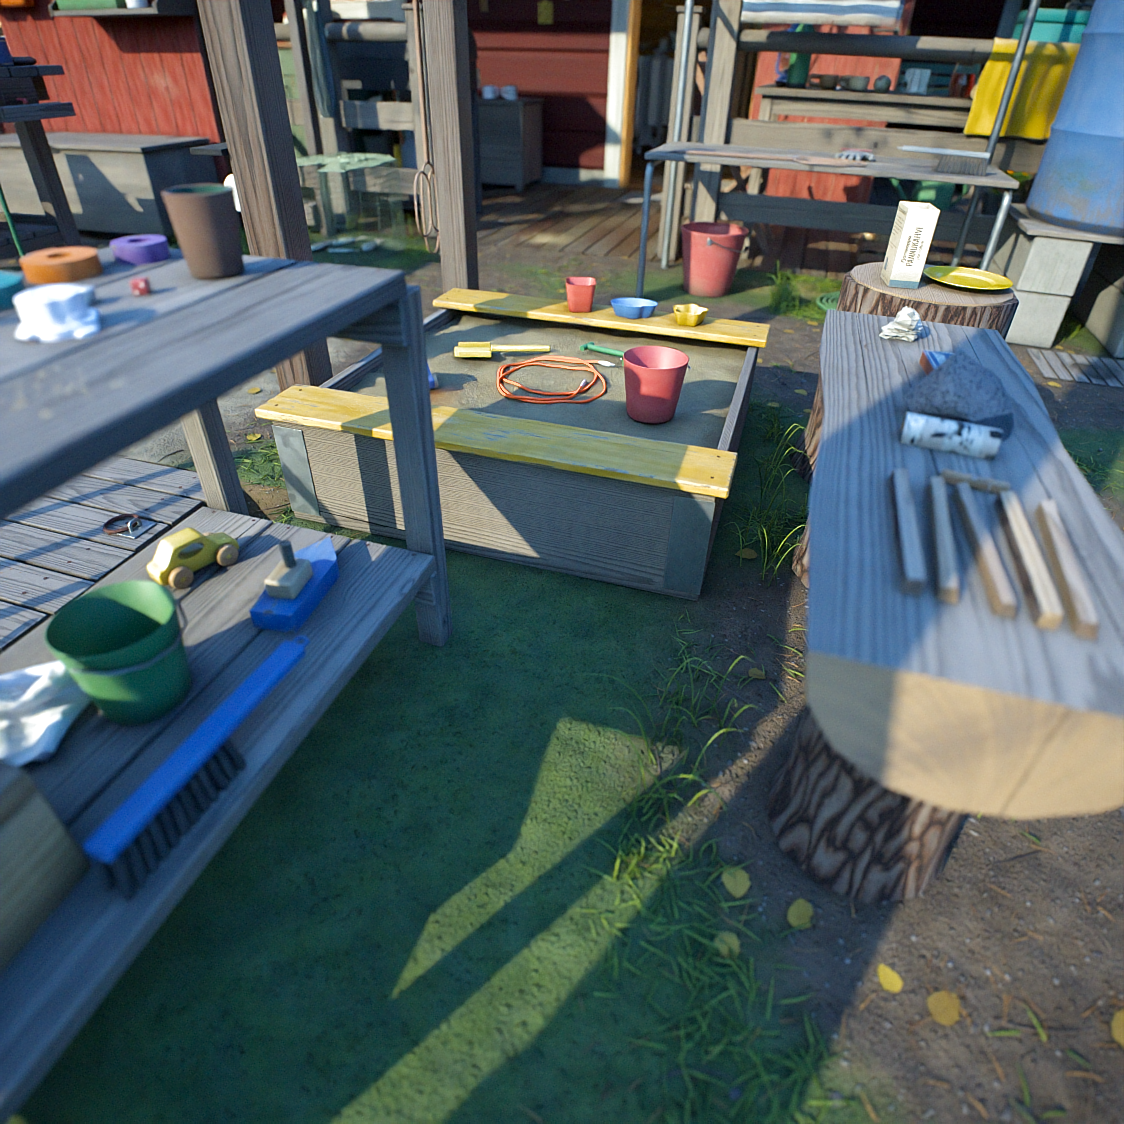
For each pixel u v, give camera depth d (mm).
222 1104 693
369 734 1084
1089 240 2394
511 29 5043
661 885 894
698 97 8197
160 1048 729
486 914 861
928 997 789
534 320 2048
